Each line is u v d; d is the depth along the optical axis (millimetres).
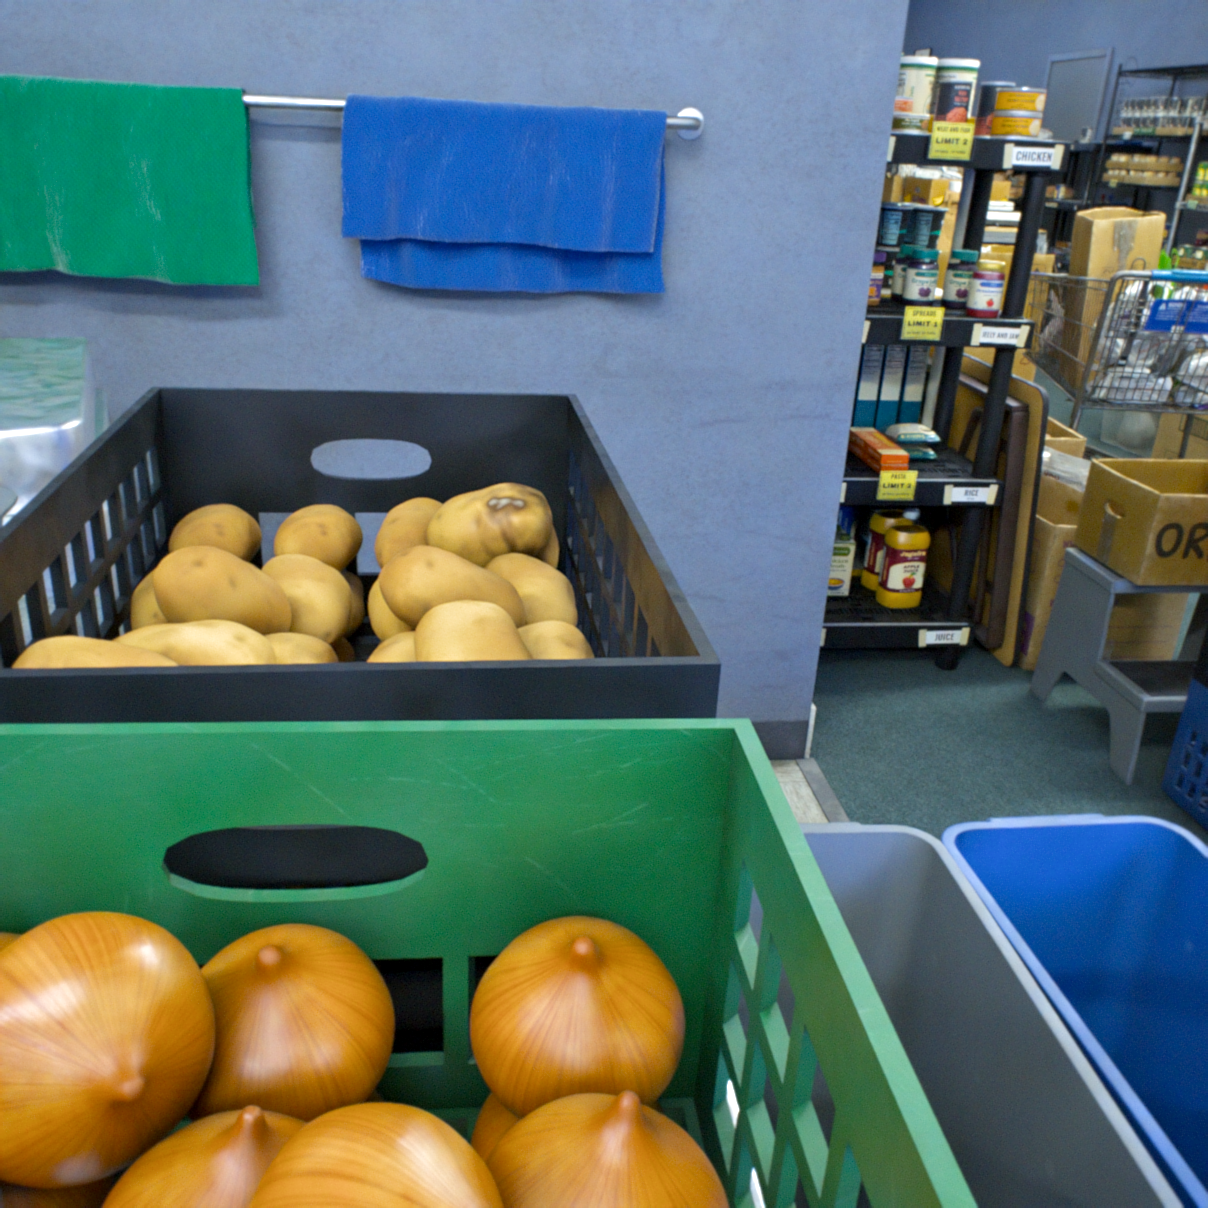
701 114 1947
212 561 623
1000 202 6448
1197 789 2333
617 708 453
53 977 303
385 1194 252
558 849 415
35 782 383
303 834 456
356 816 401
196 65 1831
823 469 2242
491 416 897
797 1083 326
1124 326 3707
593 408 2137
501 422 900
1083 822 1121
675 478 2212
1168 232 7718
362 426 886
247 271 1883
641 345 2100
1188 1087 1092
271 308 1995
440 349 2059
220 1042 348
